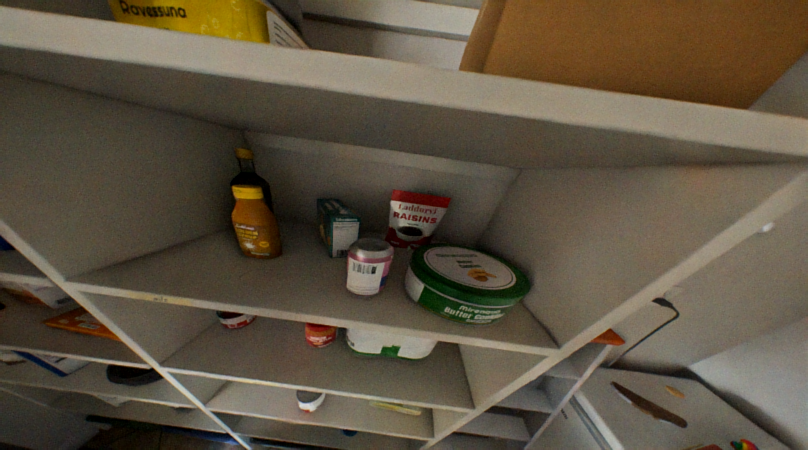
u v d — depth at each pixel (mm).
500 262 336
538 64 128
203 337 455
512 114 114
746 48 116
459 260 321
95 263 270
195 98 186
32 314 453
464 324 262
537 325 283
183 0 190
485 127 147
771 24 110
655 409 639
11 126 192
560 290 269
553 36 120
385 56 365
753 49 116
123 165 273
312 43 362
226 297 255
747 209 139
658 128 112
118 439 860
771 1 106
